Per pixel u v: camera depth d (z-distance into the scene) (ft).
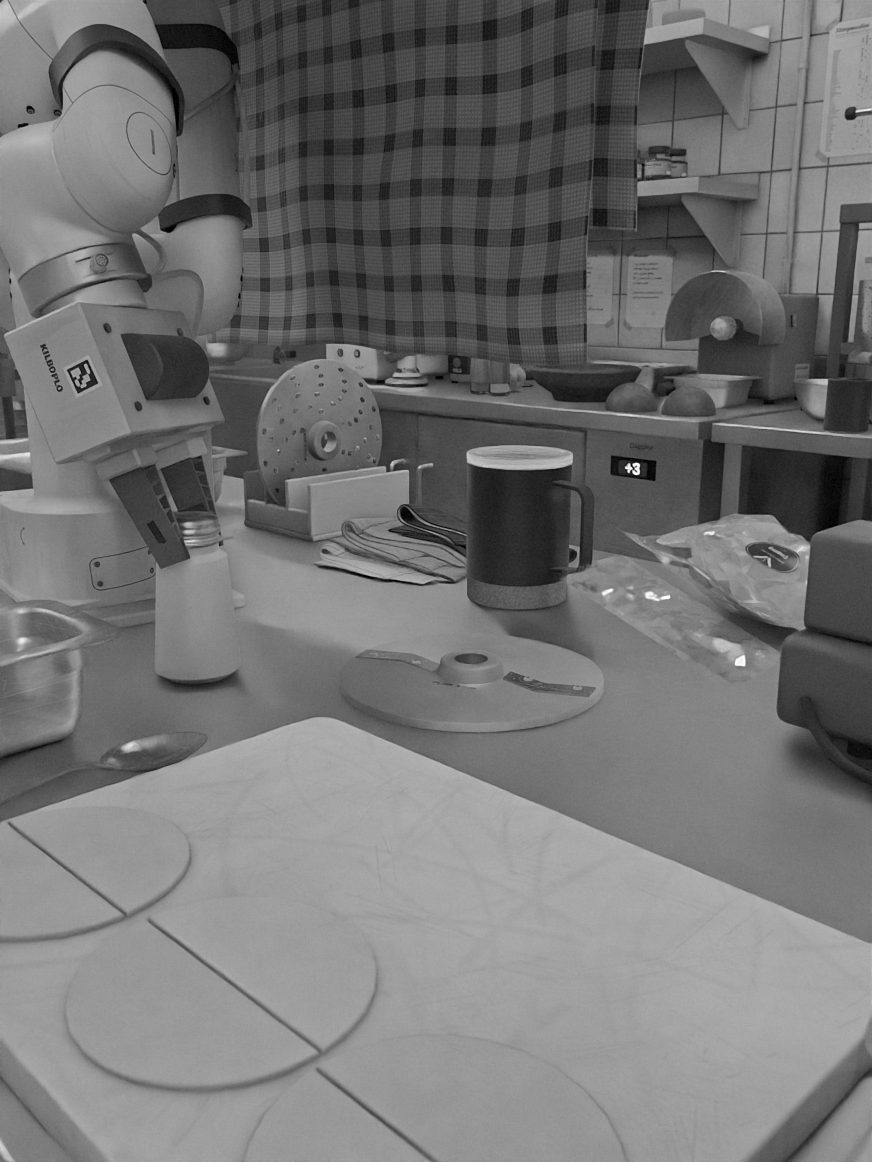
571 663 2.412
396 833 1.569
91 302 2.169
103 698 2.257
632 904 1.387
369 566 3.279
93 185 2.070
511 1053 1.099
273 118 2.992
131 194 2.092
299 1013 1.159
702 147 9.351
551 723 2.122
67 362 2.061
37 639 2.153
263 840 1.549
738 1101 1.048
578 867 1.476
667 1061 1.103
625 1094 1.057
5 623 2.130
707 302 8.470
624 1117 1.027
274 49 2.928
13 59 2.193
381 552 3.304
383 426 9.562
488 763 1.945
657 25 9.443
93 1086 1.067
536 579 2.870
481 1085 1.054
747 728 2.103
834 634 1.993
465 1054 1.097
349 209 2.830
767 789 1.844
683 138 9.463
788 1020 1.165
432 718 2.098
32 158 2.094
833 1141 1.077
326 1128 1.000
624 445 7.790
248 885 1.431
